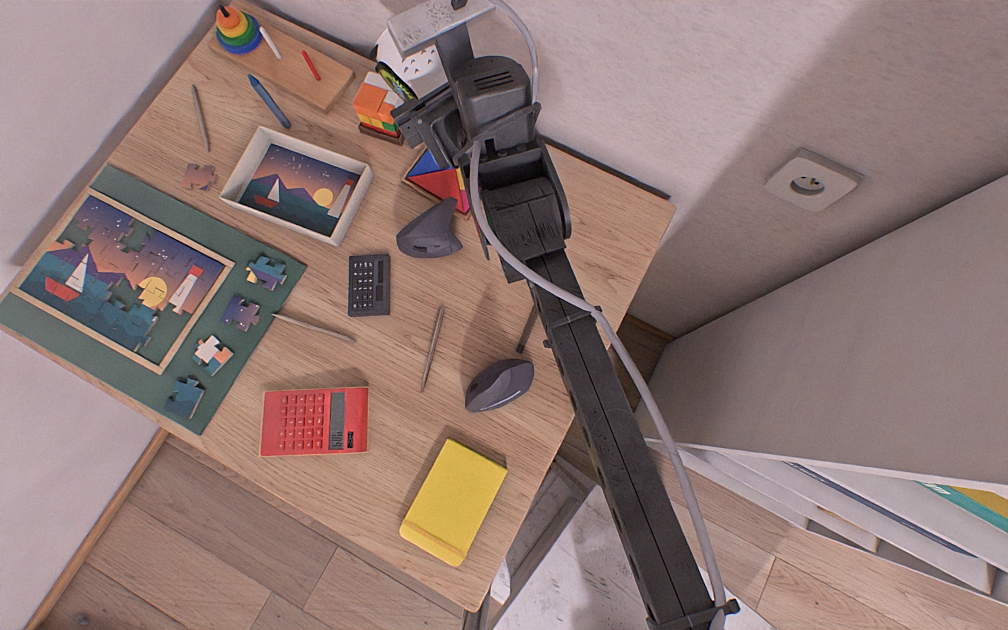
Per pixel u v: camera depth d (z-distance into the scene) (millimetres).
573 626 700
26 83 730
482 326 733
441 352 725
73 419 1099
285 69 816
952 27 392
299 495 680
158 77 907
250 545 1352
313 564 1341
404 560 662
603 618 702
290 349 726
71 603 1320
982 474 338
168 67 915
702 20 492
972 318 414
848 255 674
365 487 683
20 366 929
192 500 1378
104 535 1357
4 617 1192
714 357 996
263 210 772
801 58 477
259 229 768
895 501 580
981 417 360
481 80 364
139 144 801
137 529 1361
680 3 487
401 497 680
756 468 830
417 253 732
